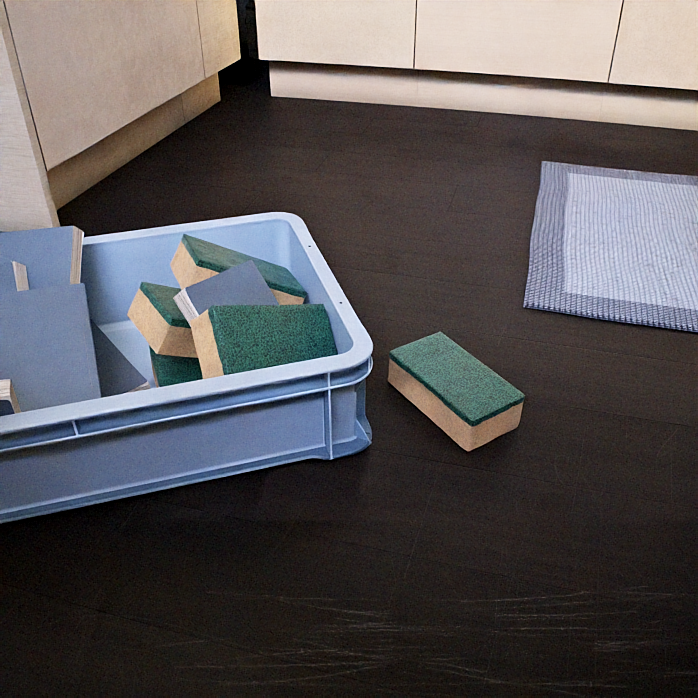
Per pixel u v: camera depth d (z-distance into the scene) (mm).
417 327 930
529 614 573
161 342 715
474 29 1570
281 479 702
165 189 1330
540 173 1391
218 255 806
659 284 1014
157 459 672
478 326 931
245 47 2353
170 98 1450
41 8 1034
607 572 606
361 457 728
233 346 661
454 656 542
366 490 689
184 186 1341
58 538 639
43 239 812
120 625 565
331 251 1112
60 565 614
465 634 558
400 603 583
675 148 1521
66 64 1112
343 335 722
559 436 752
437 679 527
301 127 1638
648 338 906
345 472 710
